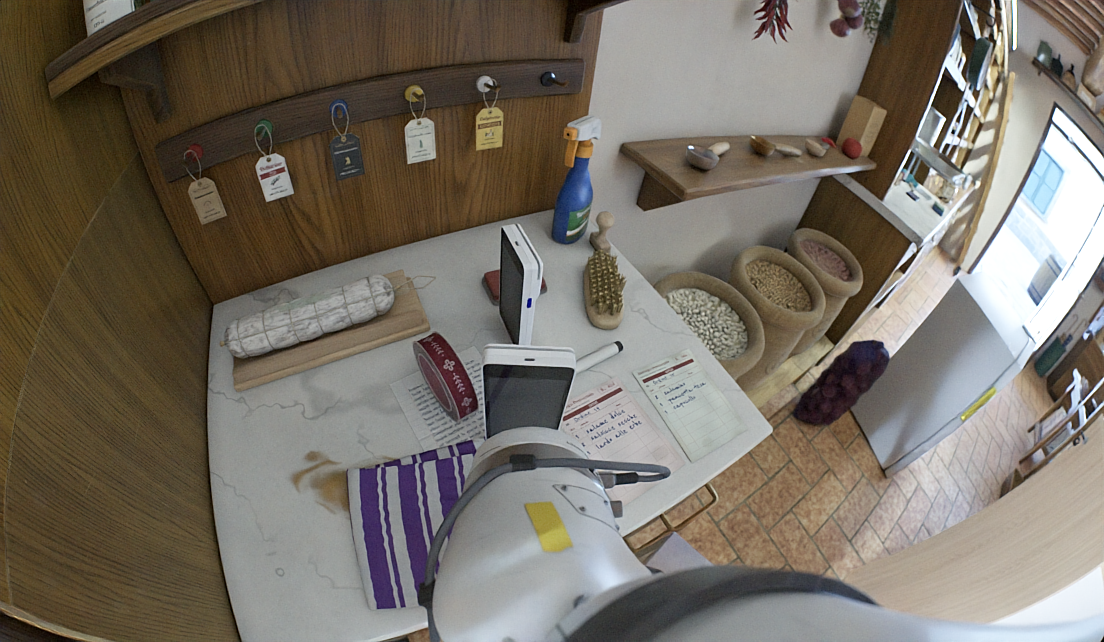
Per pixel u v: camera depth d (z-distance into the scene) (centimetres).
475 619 10.2
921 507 114.9
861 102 93.7
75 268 19.7
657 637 5.3
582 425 47.8
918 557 68.4
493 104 53.4
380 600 30.9
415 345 44.4
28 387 11.1
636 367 54.5
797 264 115.0
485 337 56.0
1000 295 93.4
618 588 7.6
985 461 125.5
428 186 62.8
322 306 48.4
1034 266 382.0
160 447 28.5
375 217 61.8
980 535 46.7
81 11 13.2
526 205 75.6
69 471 13.3
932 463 130.1
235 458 38.9
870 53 91.8
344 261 64.4
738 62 74.5
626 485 42.7
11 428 8.2
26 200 12.0
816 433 145.6
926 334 110.6
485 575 11.1
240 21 31.2
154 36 17.6
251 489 36.8
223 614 24.8
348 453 42.3
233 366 46.5
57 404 14.3
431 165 60.4
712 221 115.4
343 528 36.2
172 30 18.4
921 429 110.9
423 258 66.1
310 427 43.7
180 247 45.8
